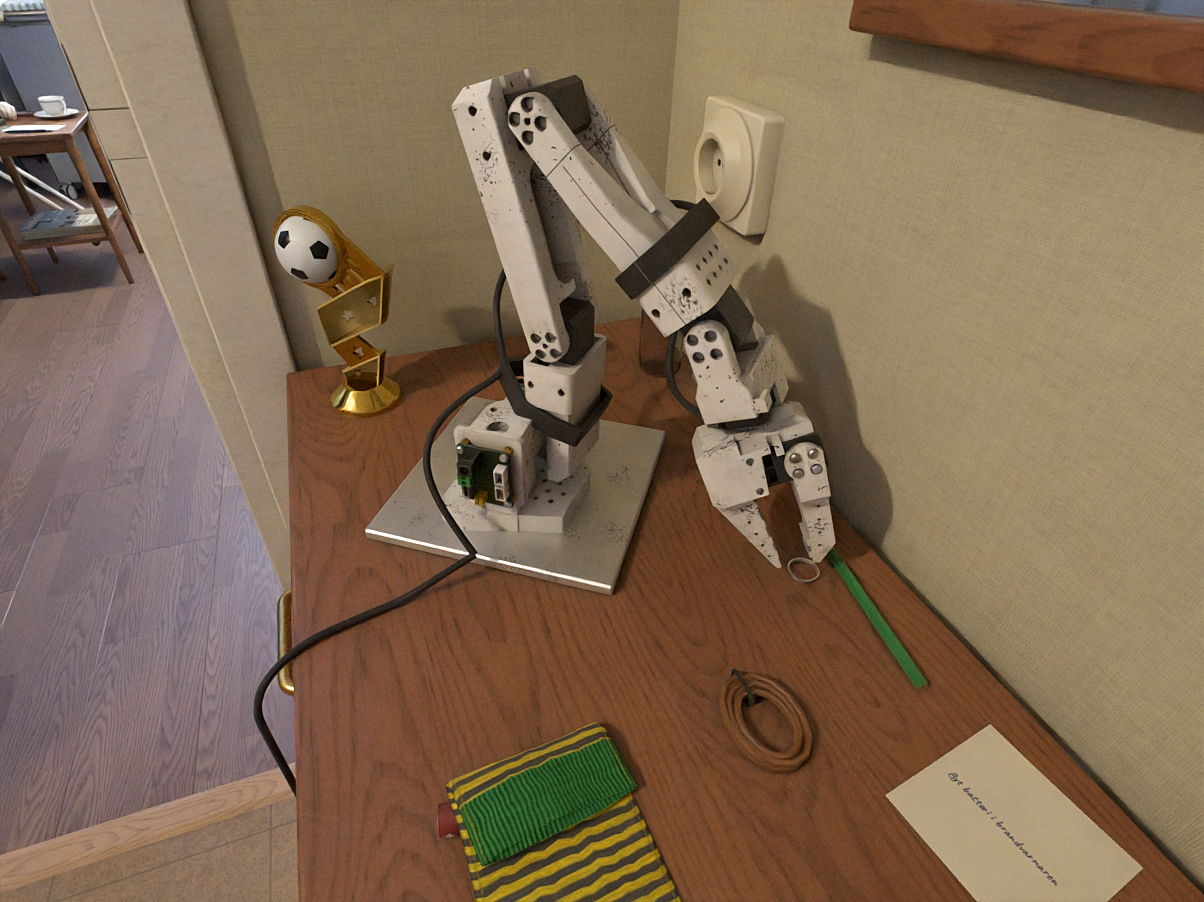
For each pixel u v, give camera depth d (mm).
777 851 296
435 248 608
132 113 467
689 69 567
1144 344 279
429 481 400
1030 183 311
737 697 348
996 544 370
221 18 463
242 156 515
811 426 365
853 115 405
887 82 376
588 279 396
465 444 389
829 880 287
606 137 341
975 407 365
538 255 349
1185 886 288
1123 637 313
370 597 405
